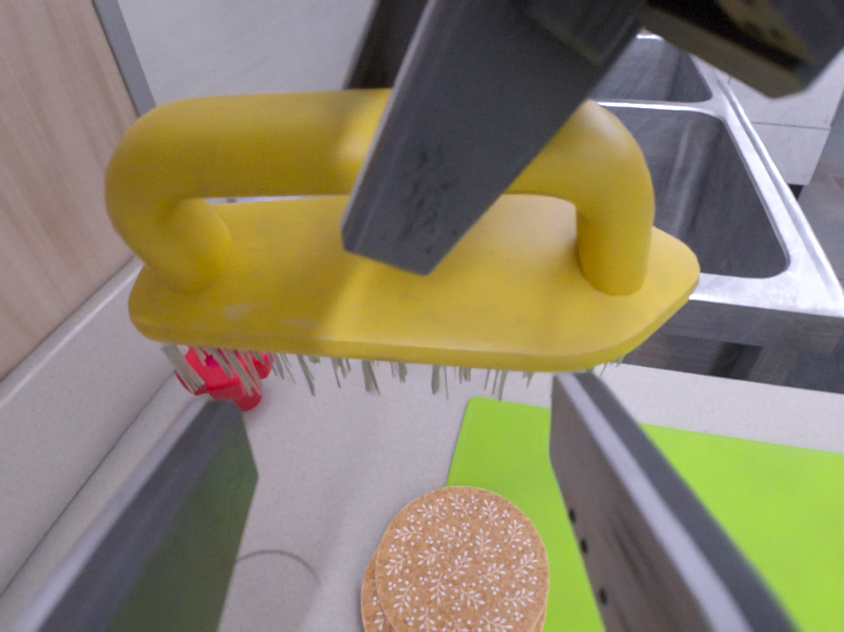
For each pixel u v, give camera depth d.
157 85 0.398
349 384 0.405
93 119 0.345
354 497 0.330
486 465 0.337
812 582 0.258
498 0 0.068
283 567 0.297
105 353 0.357
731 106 0.740
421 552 0.282
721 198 0.674
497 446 0.348
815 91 1.727
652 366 0.541
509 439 0.351
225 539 0.077
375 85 0.113
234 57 0.485
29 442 0.303
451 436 0.360
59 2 0.303
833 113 1.754
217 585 0.072
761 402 0.357
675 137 0.778
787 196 0.531
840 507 0.288
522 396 0.382
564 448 0.086
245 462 0.090
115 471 0.357
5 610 0.281
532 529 0.287
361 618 0.272
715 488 0.309
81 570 0.051
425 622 0.254
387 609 0.260
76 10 0.316
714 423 0.348
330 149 0.097
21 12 0.280
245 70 0.505
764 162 0.595
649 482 0.059
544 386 0.388
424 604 0.261
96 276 0.367
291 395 0.401
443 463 0.344
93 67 0.337
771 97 0.065
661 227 0.878
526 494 0.319
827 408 0.347
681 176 0.809
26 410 0.299
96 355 0.349
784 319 0.409
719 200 0.682
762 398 0.360
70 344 0.327
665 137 0.782
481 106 0.079
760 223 0.529
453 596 0.263
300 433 0.372
